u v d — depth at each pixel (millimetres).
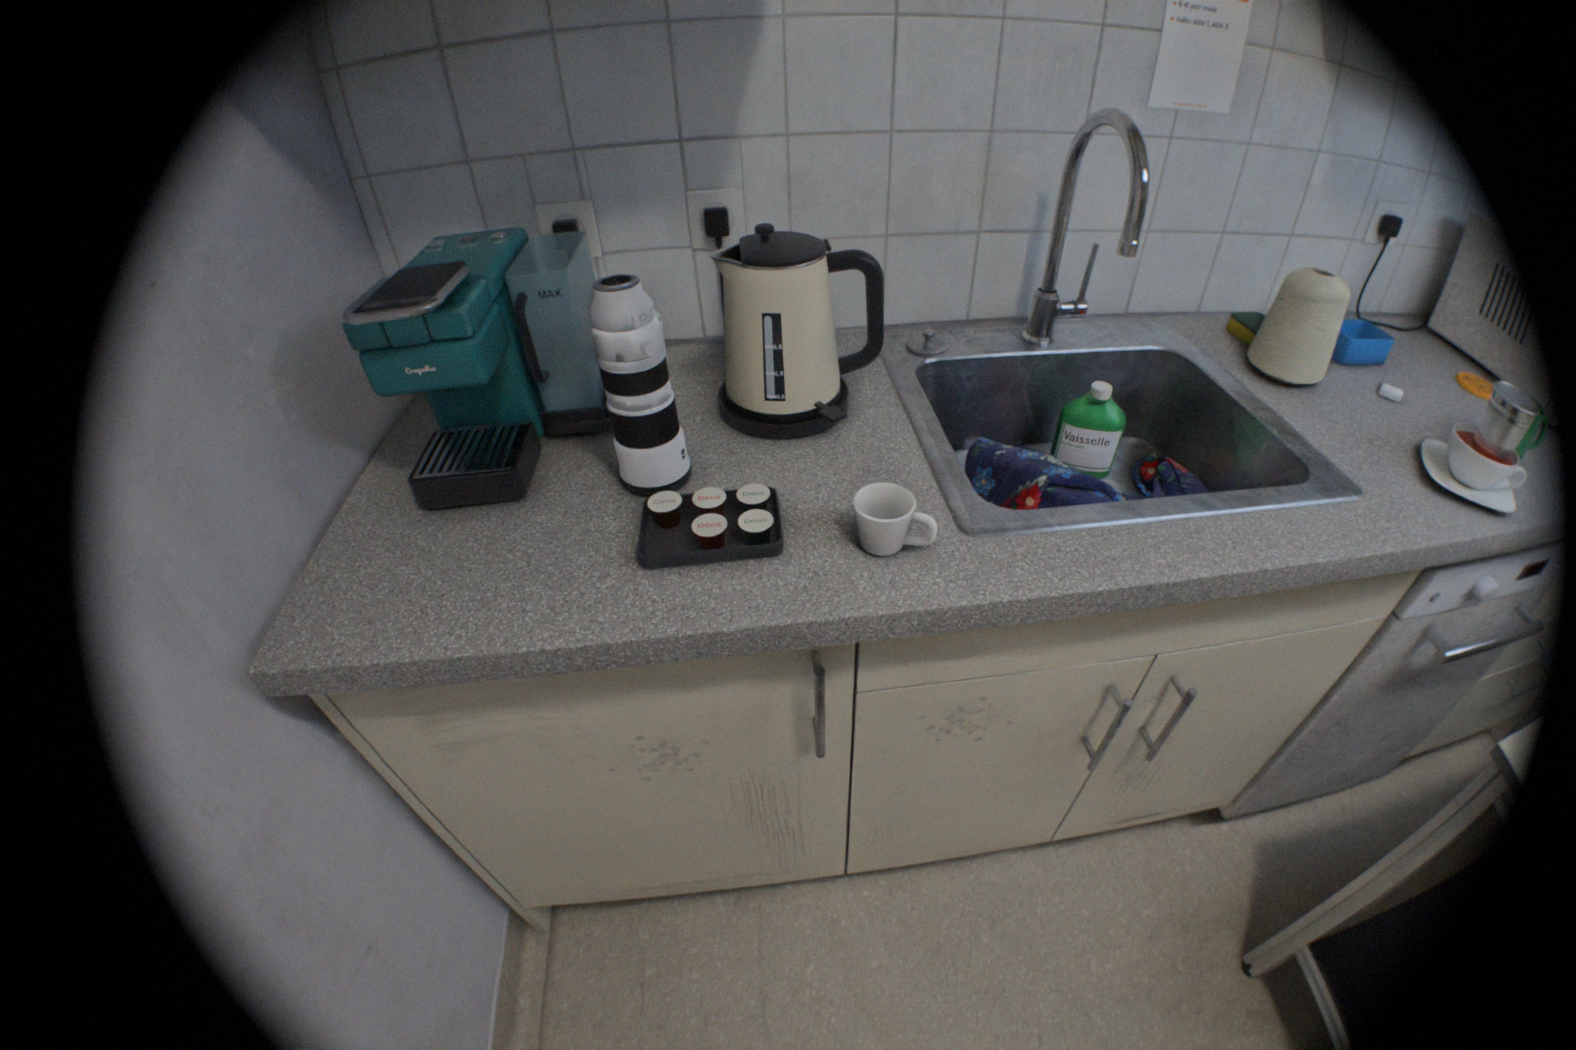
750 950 1180
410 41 729
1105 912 1212
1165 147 943
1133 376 1063
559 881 1030
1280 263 1095
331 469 776
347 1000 646
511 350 740
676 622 610
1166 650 797
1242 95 895
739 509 730
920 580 647
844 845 1057
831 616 613
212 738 533
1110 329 1083
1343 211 1034
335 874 682
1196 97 893
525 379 773
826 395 839
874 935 1199
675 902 1246
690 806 901
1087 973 1130
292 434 702
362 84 750
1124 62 856
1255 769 1115
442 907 911
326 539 704
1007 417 1082
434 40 735
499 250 732
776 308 748
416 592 641
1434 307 1186
